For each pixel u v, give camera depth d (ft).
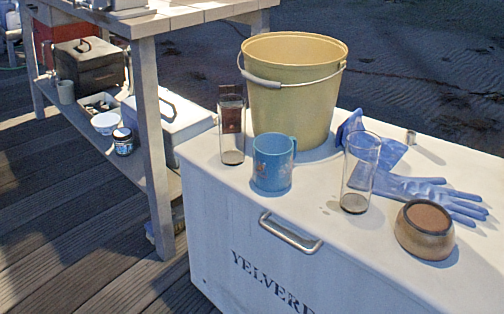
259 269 2.344
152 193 3.175
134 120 4.165
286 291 2.184
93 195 4.263
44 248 3.387
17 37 8.517
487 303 1.454
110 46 5.948
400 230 1.757
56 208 3.964
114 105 5.041
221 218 2.551
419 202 1.889
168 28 2.957
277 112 2.647
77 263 3.239
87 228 3.699
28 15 5.766
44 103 6.751
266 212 2.094
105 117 4.565
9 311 2.820
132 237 3.626
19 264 3.203
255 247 2.332
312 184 2.331
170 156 3.729
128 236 3.636
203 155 2.678
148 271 3.202
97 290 2.983
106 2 2.830
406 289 1.534
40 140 5.427
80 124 4.571
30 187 4.290
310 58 3.295
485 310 1.427
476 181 2.240
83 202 4.115
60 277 3.085
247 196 2.240
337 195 2.206
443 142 2.757
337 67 2.635
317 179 2.384
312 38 3.276
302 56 3.328
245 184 2.338
